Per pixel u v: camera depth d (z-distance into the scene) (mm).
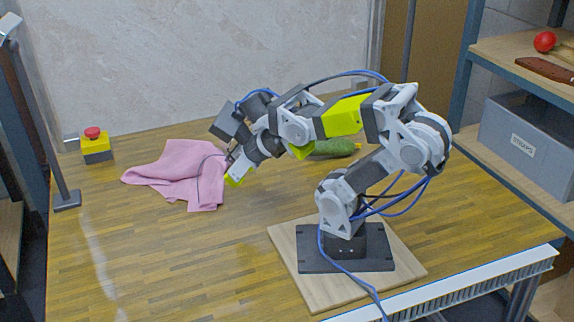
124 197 1114
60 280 909
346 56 1481
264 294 864
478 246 945
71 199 1095
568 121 1667
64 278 913
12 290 1602
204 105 1397
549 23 1671
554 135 1715
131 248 974
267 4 1305
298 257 909
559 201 1419
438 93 2140
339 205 829
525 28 1829
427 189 1100
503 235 968
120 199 1108
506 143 1577
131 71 1269
